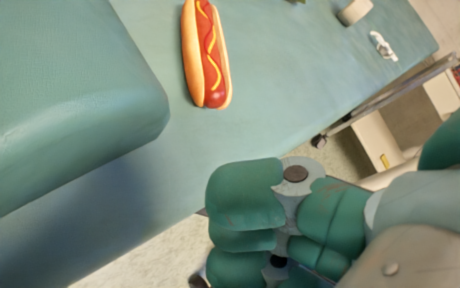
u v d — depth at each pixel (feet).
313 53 1.459
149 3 0.931
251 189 0.242
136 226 0.618
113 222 0.589
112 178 0.629
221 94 0.792
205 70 0.811
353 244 0.192
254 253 0.327
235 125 0.911
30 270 0.453
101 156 0.527
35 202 0.511
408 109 4.785
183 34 0.862
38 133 0.303
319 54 1.499
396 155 4.521
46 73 0.320
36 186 0.426
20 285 0.431
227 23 1.131
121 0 0.865
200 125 0.834
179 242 2.707
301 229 0.230
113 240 0.577
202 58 0.831
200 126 0.832
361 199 0.200
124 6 0.861
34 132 0.300
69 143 0.367
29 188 0.411
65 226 0.528
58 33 0.356
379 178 1.572
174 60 0.883
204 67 0.816
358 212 0.194
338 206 0.206
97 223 0.569
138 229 0.620
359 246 0.189
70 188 0.565
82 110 0.344
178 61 0.890
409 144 4.980
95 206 0.581
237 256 0.325
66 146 0.369
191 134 0.803
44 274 0.467
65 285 0.504
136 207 0.633
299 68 1.297
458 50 3.753
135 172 0.667
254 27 1.234
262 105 1.027
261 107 1.019
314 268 0.275
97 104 0.361
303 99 1.200
